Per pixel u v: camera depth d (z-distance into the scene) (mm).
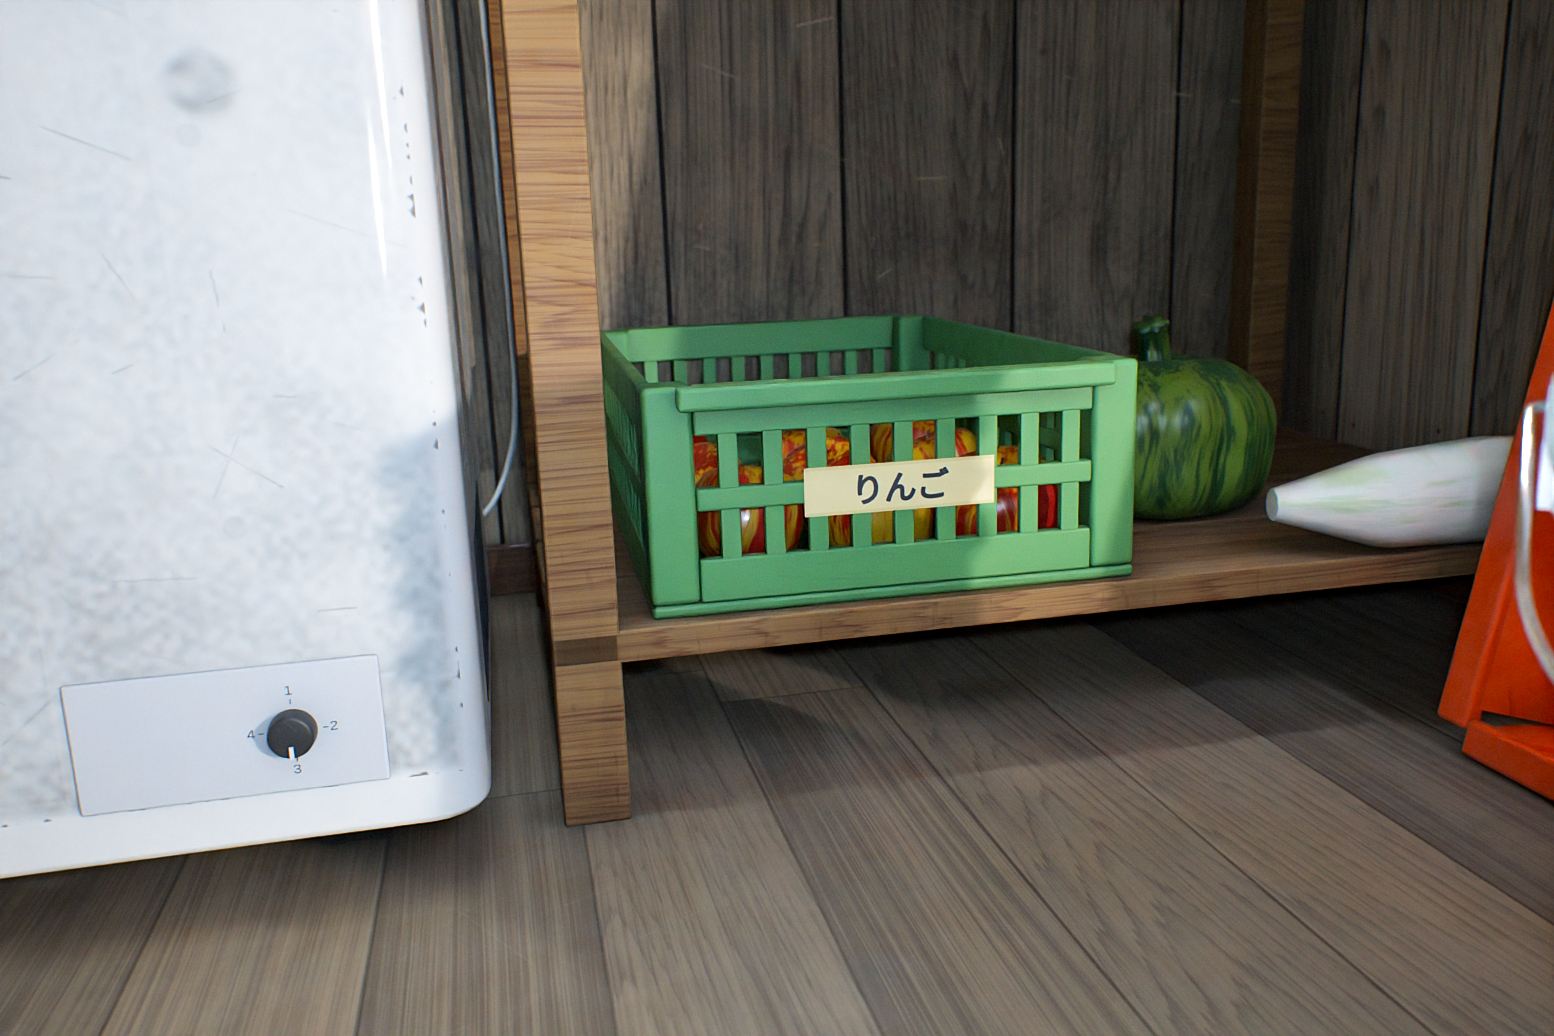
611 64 1251
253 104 629
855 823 800
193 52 619
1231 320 1416
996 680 1035
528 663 1117
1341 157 1320
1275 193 1354
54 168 617
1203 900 699
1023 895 710
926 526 873
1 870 681
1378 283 1281
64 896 751
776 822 805
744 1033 599
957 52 1320
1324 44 1333
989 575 844
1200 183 1406
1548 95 1065
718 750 918
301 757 700
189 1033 617
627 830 802
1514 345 1119
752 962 655
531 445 1245
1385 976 627
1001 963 647
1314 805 804
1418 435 1242
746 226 1311
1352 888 706
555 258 734
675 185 1288
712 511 853
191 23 616
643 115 1267
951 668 1066
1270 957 645
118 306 635
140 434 650
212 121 627
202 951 687
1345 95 1307
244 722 689
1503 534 852
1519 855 736
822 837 784
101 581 661
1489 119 1127
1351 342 1327
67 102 612
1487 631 855
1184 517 1001
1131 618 1178
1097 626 1159
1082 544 852
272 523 673
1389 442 1283
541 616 1250
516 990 639
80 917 727
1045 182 1369
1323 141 1346
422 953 675
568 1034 603
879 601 829
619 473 1030
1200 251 1423
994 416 822
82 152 618
